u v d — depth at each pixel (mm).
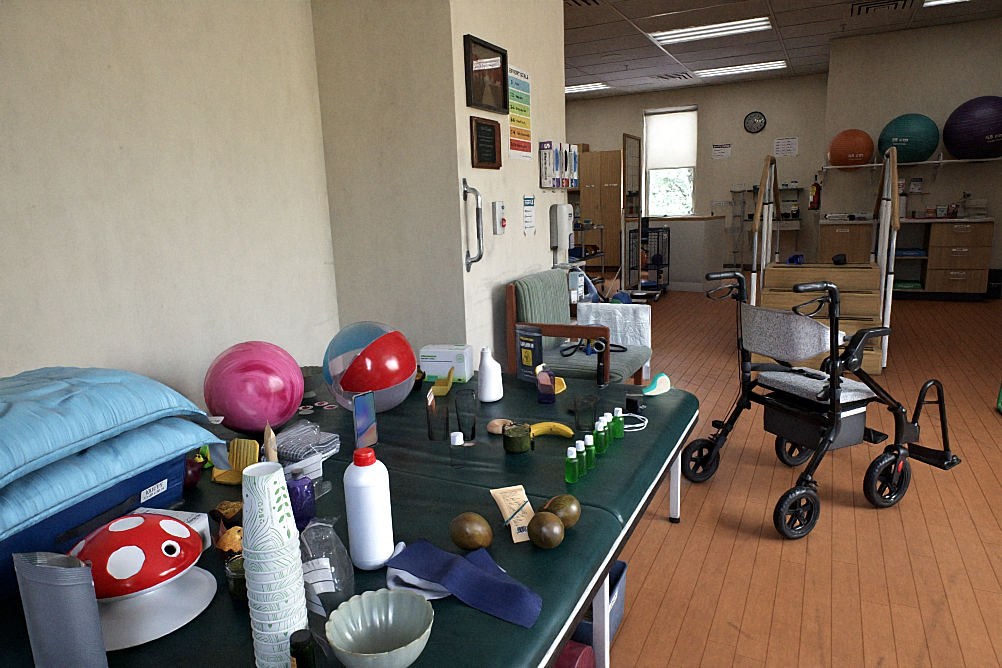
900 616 1865
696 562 2180
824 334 2292
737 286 2630
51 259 1987
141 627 1103
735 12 6099
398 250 2938
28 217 1924
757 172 10037
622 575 1820
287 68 2789
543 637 1089
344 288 3121
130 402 1381
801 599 1960
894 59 7102
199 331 2472
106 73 2103
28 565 918
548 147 3416
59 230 2003
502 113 3006
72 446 1244
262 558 913
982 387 3940
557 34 3580
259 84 2660
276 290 2806
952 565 2106
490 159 2921
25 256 1922
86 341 2096
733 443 3208
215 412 1967
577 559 1292
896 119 6831
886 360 4644
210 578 1253
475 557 1272
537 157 3436
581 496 1552
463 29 2693
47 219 1971
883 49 7128
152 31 2235
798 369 2630
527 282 3020
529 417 2159
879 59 7162
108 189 2131
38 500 1177
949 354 4742
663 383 2304
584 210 10891
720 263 8567
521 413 2194
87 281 2088
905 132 6692
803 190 9804
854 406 2469
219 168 2510
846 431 2475
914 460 2926
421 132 2767
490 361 2299
